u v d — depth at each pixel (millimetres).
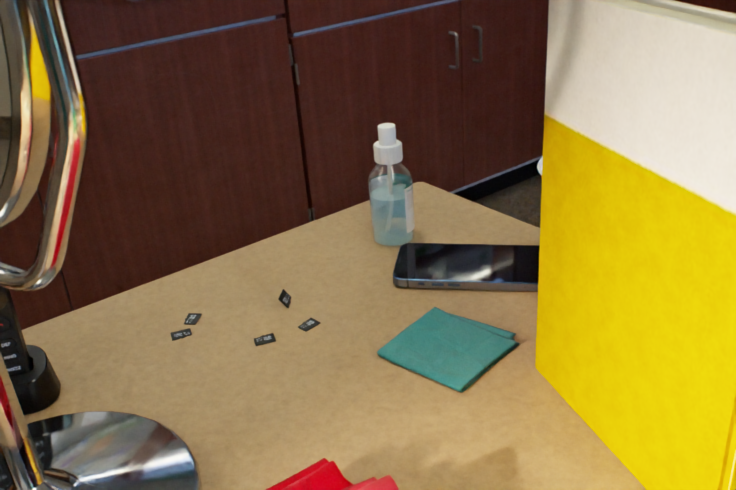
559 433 449
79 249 1706
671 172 332
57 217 271
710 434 344
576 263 426
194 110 1765
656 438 386
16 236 1613
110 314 608
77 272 1721
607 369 418
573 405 465
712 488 351
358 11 1950
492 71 2315
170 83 1708
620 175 369
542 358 493
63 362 552
